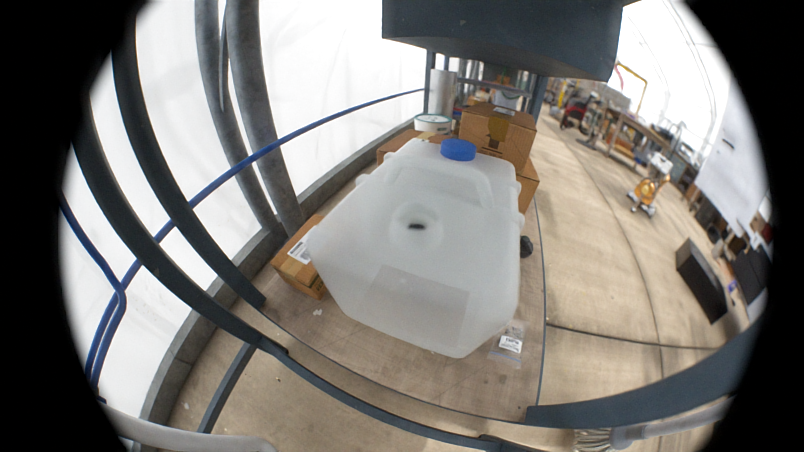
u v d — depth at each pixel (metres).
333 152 0.935
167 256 0.144
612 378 0.366
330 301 0.366
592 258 0.730
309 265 0.340
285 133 0.619
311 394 0.383
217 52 0.205
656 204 1.317
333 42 0.595
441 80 0.739
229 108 0.331
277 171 0.405
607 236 0.844
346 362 0.289
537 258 0.459
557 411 0.164
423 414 0.376
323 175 0.906
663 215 1.165
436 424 0.358
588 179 1.346
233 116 0.355
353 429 0.336
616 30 0.114
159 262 0.127
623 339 0.459
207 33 0.143
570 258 0.728
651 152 2.415
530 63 0.383
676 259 0.710
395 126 1.476
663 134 3.980
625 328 0.480
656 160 0.762
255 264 0.595
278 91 0.503
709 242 0.971
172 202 0.137
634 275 0.653
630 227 0.928
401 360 0.299
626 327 0.482
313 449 0.280
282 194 0.448
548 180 1.208
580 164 1.582
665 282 0.600
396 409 0.383
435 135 0.687
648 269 0.674
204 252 0.202
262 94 0.277
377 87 1.054
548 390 0.392
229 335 0.442
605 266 0.697
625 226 0.929
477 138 0.443
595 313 0.544
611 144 1.907
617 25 0.105
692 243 0.584
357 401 0.286
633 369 0.361
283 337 0.479
